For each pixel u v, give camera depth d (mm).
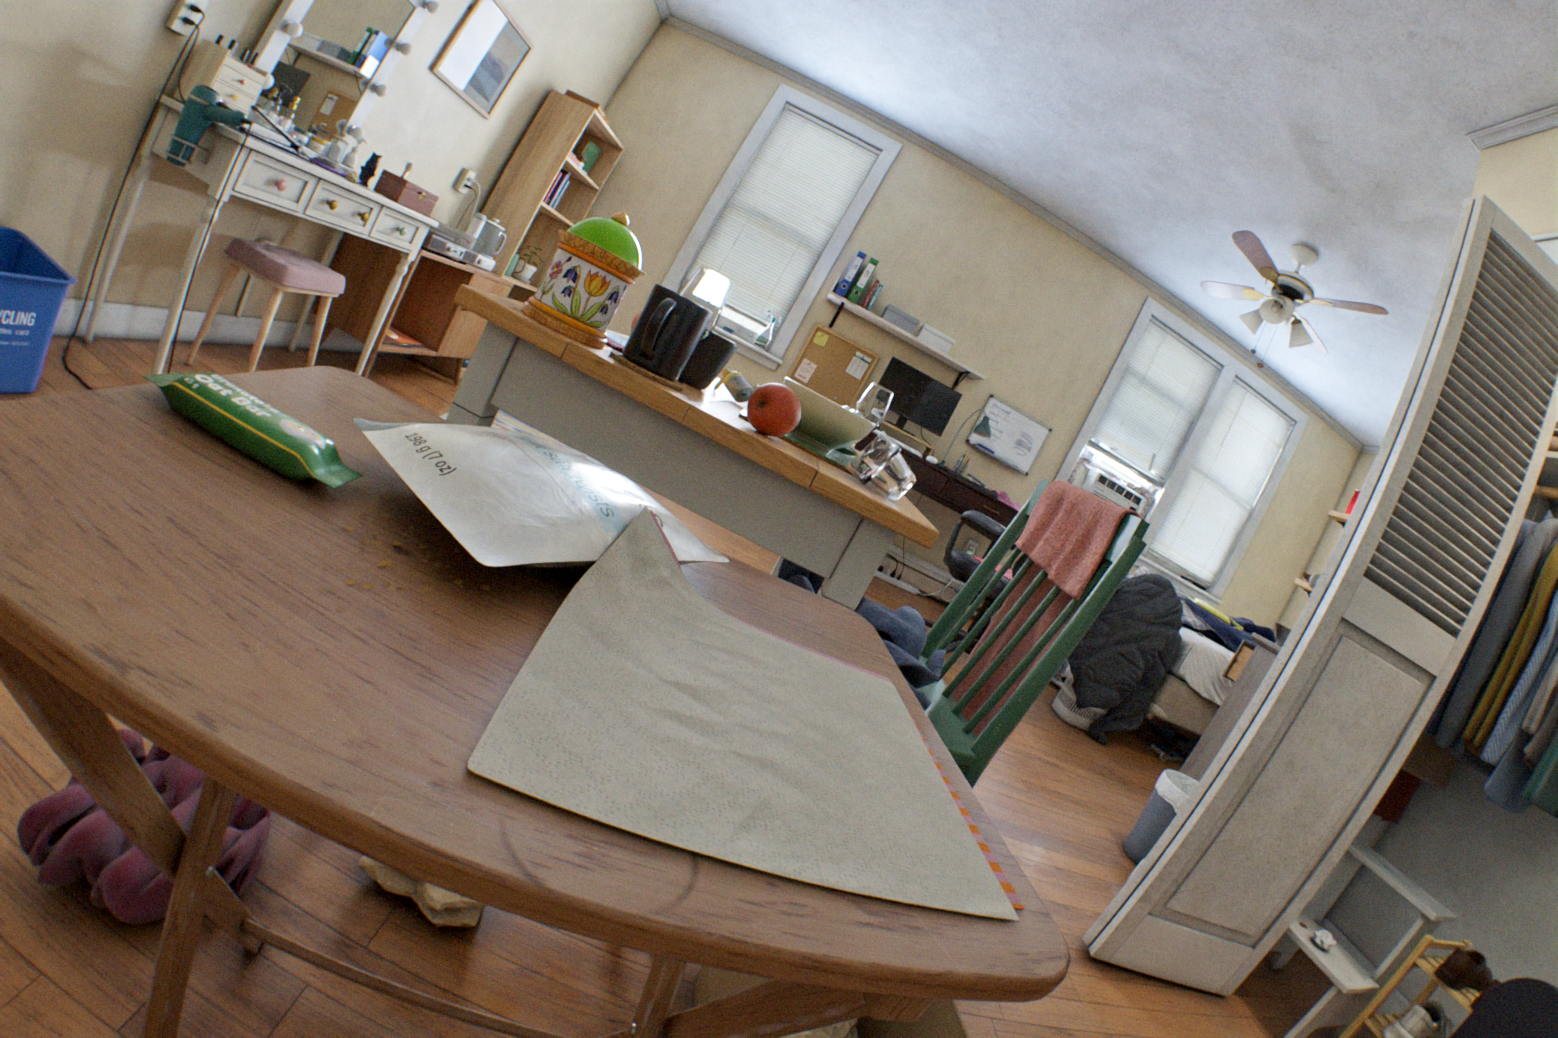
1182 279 3848
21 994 200
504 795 160
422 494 256
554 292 674
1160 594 2899
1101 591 895
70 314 1005
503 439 327
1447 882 1298
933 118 3522
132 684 100
